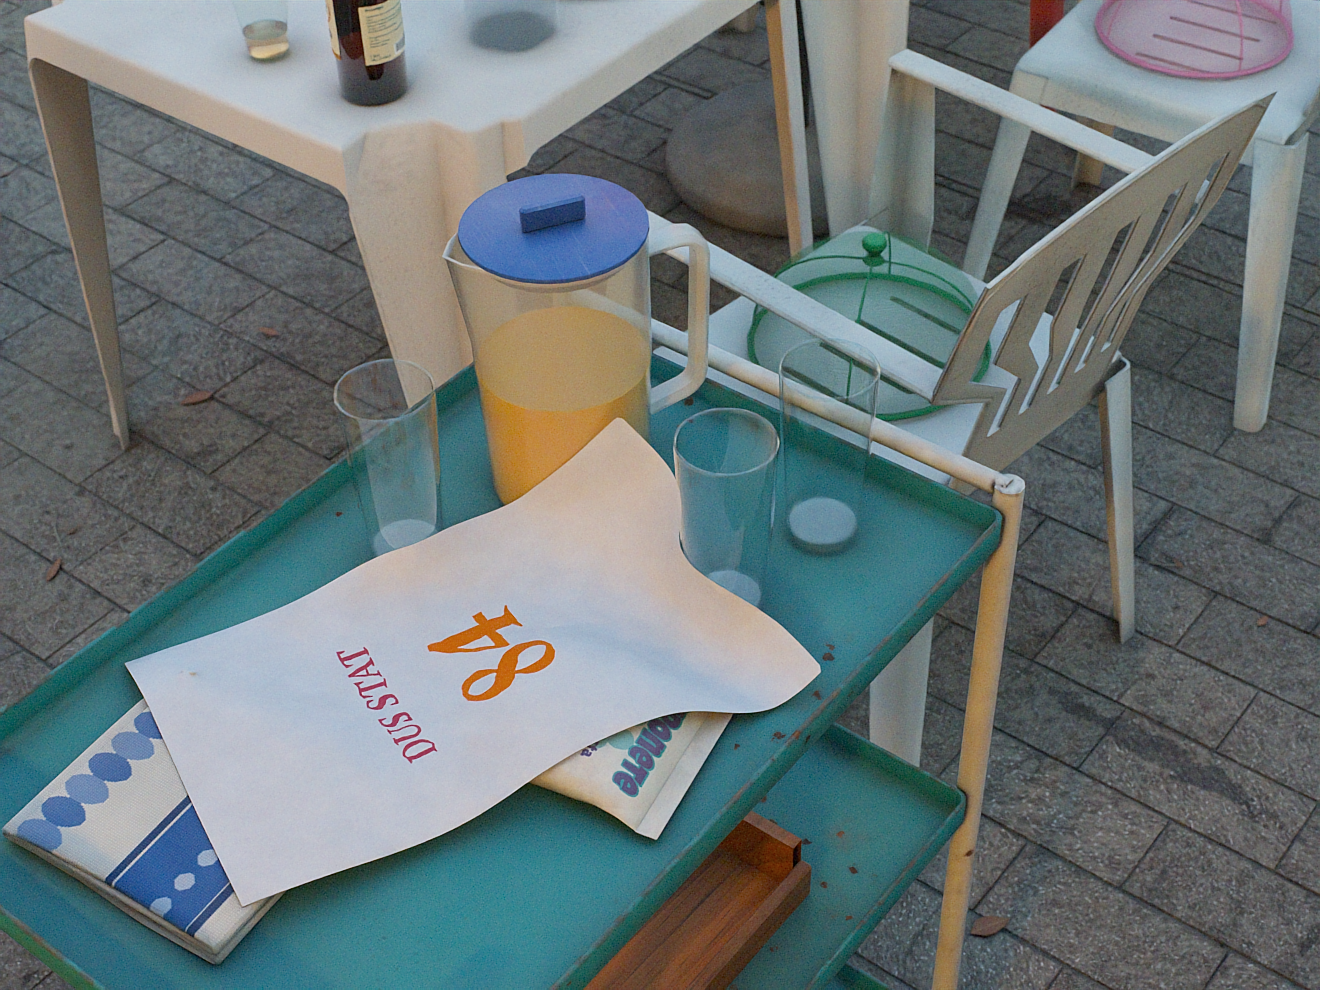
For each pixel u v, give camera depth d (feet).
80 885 3.760
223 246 10.122
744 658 4.142
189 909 3.633
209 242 10.154
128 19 7.104
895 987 6.624
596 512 4.391
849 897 4.901
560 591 4.340
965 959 6.702
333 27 6.424
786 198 8.497
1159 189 5.828
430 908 3.701
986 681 4.765
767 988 4.704
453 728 3.968
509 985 3.567
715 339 7.047
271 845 3.734
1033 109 6.853
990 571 4.531
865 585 4.338
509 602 4.316
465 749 3.910
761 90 10.699
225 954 3.608
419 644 4.226
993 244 9.084
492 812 3.875
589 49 6.848
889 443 4.525
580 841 3.815
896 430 4.523
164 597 4.258
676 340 4.817
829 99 8.562
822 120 8.597
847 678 4.010
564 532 4.417
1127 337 9.353
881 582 4.344
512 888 3.733
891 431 4.525
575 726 3.893
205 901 3.644
